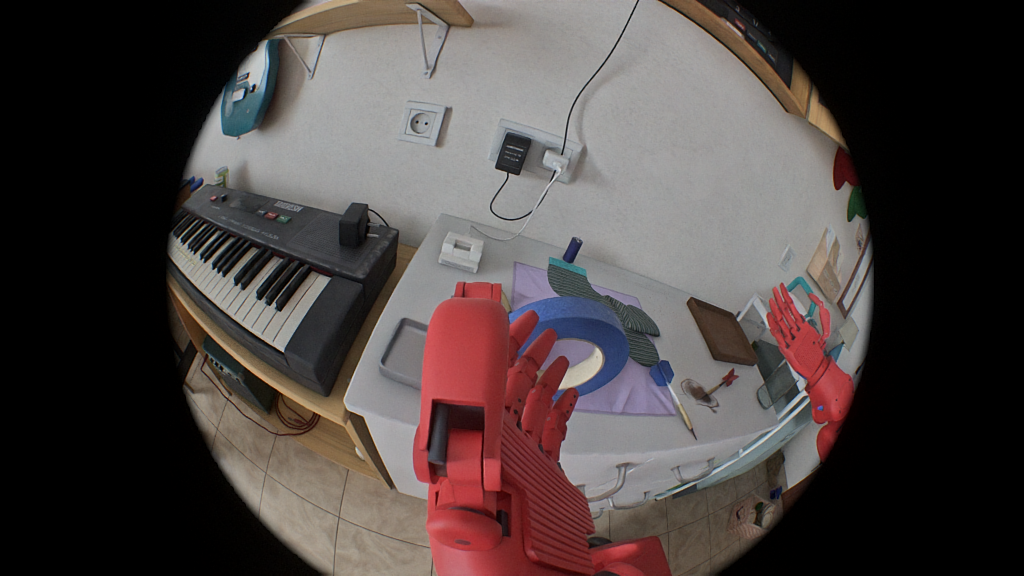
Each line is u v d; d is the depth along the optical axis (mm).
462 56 369
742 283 631
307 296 297
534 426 139
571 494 92
